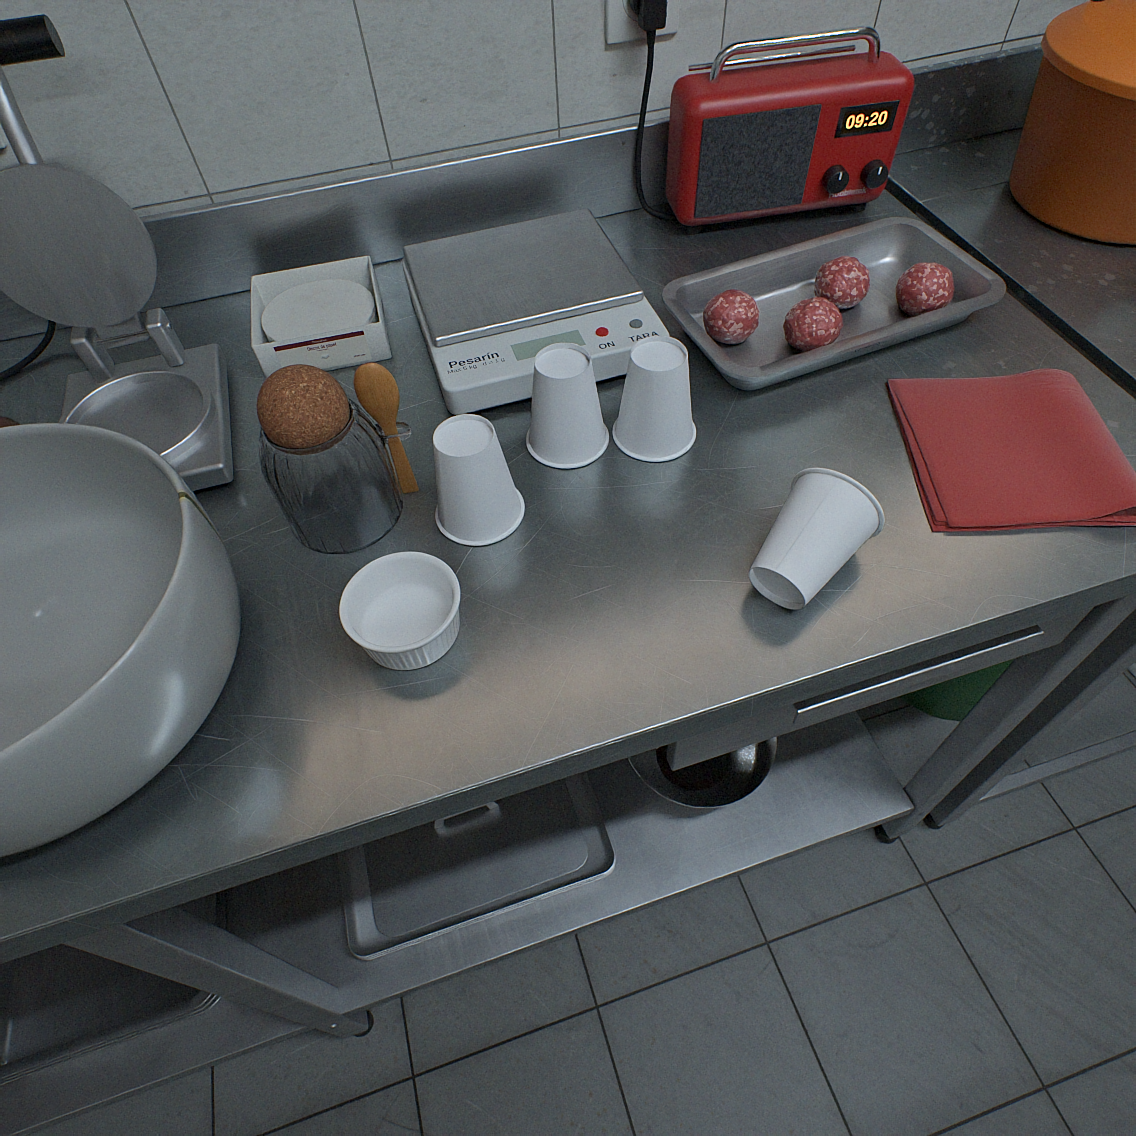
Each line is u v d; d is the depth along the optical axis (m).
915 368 0.751
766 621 0.581
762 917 1.277
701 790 1.209
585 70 0.843
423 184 0.853
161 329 0.721
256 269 0.869
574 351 0.655
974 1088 1.126
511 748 0.527
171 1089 1.169
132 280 0.679
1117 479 0.624
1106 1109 1.105
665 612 0.590
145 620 0.573
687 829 1.175
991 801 1.378
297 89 0.773
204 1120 1.143
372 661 0.575
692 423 0.713
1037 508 0.626
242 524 0.665
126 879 0.485
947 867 1.313
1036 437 0.677
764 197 0.879
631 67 0.856
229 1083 1.170
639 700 0.545
